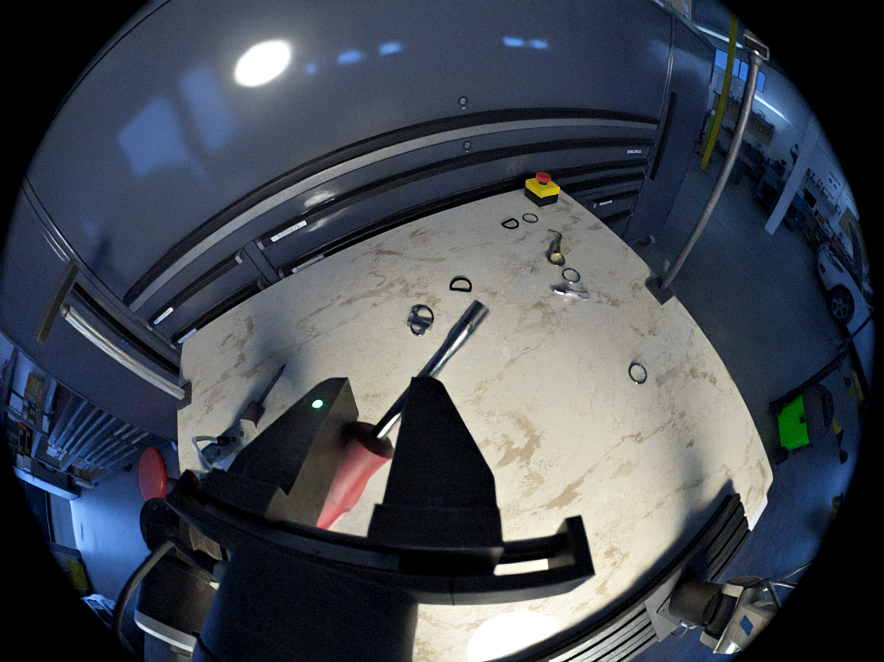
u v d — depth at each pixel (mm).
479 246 597
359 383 464
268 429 102
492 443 389
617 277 514
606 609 209
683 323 435
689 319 437
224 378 503
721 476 263
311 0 184
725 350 1161
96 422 623
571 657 154
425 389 123
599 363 427
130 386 611
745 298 1313
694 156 2919
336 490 125
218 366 522
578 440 370
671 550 231
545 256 563
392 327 514
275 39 231
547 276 534
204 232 458
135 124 176
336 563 53
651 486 303
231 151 381
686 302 1394
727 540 172
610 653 134
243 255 591
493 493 73
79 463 784
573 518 59
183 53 135
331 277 605
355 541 64
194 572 78
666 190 1146
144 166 263
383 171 600
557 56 429
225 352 540
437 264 582
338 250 701
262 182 479
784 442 600
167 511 96
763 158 2056
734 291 1367
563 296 505
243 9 131
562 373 429
